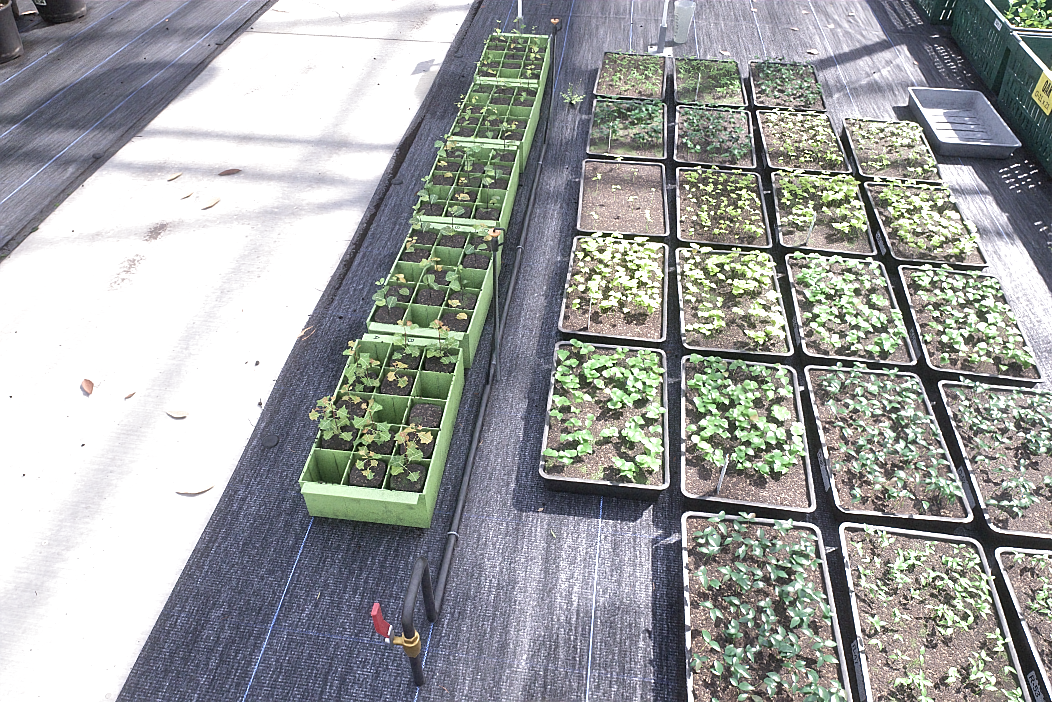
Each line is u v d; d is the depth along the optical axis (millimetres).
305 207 2057
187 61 2751
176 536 1308
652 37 2938
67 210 2041
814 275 1745
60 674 1132
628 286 1686
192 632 1181
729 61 2598
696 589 1188
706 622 1150
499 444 1461
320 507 1318
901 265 1794
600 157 2178
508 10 3136
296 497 1368
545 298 1780
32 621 1192
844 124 2311
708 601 1127
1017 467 1367
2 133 2353
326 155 2261
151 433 1475
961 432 1424
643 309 1679
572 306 1653
